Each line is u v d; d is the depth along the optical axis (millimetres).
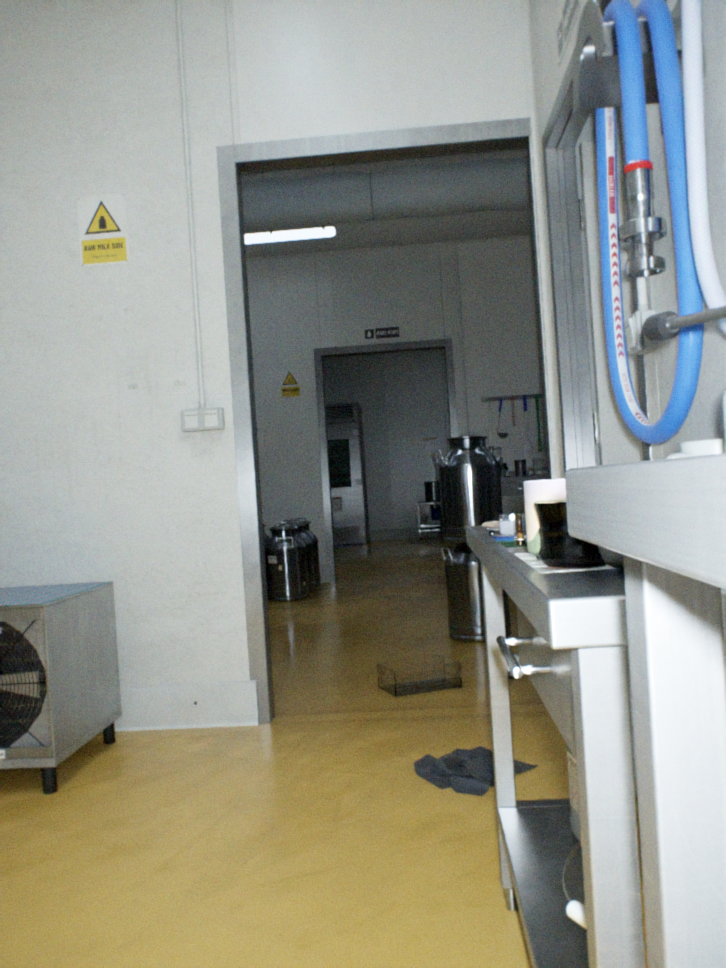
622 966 689
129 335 3378
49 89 3399
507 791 1756
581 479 445
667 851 432
